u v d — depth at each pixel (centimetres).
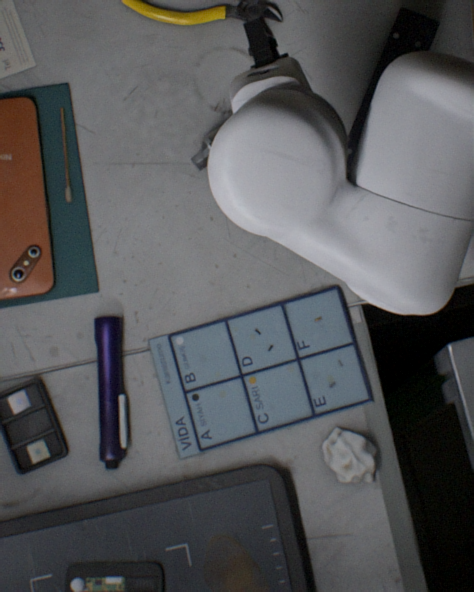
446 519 183.4
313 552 123.6
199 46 132.5
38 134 129.1
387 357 202.4
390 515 124.5
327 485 124.8
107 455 122.9
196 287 127.9
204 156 128.7
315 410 125.8
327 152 89.4
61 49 131.9
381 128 90.0
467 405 128.0
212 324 126.8
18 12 132.5
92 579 120.2
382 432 125.9
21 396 124.8
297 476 124.9
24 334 126.4
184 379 125.9
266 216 89.6
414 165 88.9
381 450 125.6
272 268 128.5
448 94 87.2
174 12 132.4
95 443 124.8
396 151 89.2
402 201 89.1
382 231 89.3
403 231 89.1
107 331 124.8
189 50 132.4
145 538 121.7
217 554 121.7
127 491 124.0
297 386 126.2
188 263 128.3
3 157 128.4
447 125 88.6
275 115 89.4
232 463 124.9
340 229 89.9
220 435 125.0
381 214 89.3
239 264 128.5
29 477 123.9
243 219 90.0
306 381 126.3
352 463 123.3
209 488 122.8
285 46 132.8
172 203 129.4
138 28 132.6
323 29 133.3
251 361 126.5
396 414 177.1
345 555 123.7
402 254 89.2
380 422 126.1
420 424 164.5
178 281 127.9
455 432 185.7
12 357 126.0
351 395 126.2
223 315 127.5
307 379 126.3
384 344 202.7
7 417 124.6
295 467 125.0
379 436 125.8
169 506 122.4
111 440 123.2
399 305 90.7
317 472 125.0
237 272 128.3
